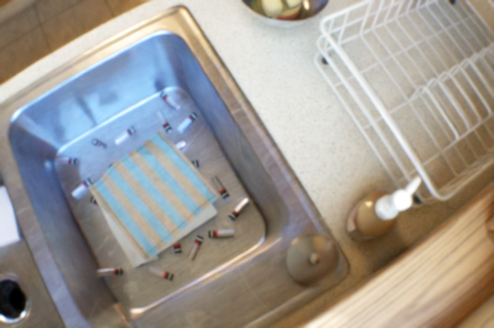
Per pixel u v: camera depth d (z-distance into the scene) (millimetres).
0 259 802
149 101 898
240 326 600
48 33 1771
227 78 701
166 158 848
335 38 731
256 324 600
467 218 460
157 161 846
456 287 439
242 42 724
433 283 440
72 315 598
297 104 695
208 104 795
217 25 733
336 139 680
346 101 698
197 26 728
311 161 670
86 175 854
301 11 740
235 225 833
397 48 730
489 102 707
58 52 718
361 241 638
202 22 735
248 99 693
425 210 651
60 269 620
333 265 616
